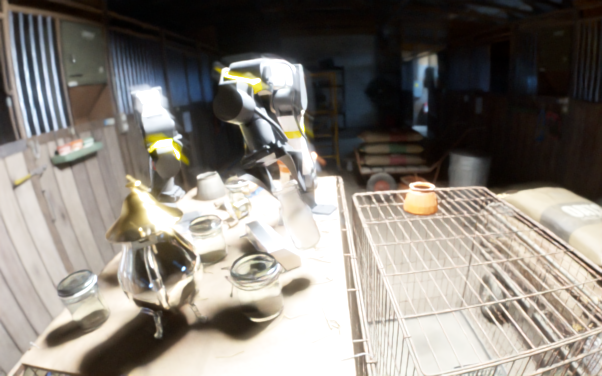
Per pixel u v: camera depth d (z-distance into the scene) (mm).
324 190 1217
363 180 3775
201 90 4252
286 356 462
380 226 2732
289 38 8191
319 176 4316
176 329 509
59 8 1663
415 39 8762
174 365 431
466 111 5204
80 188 1818
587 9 2192
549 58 2832
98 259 2004
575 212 1048
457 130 5699
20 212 1195
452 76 5546
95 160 1991
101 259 2043
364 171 3146
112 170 2235
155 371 415
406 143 3190
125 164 2433
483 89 4301
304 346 482
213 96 4946
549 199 1192
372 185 3180
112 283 639
